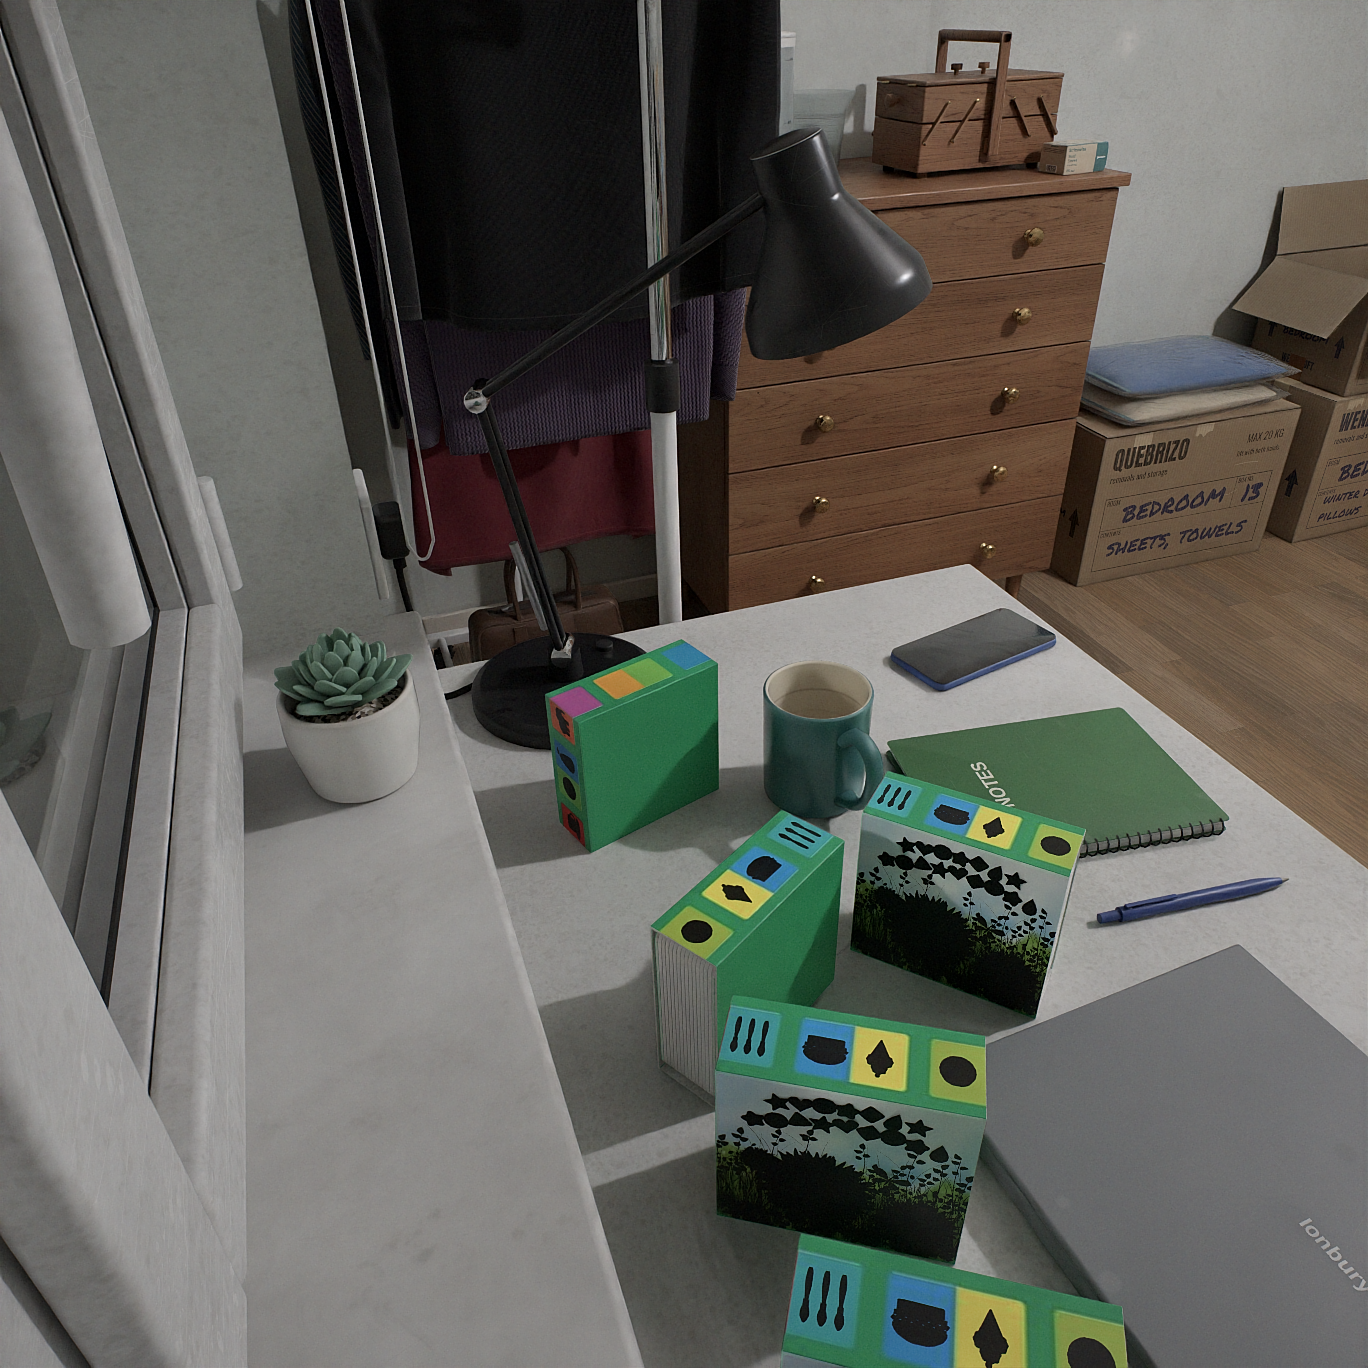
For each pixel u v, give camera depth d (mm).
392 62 1053
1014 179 1945
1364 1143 544
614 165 1136
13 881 240
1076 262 2042
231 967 464
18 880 243
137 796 512
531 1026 514
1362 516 2835
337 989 536
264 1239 429
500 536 1755
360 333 1704
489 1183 446
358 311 1687
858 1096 468
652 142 891
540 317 1192
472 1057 500
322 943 563
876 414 2066
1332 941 688
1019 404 2167
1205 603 2540
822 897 610
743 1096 486
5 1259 246
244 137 640
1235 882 723
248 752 708
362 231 1340
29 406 176
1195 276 2713
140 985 413
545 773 858
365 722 622
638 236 1180
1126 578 2656
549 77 1082
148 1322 271
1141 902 705
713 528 2169
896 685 952
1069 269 2044
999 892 606
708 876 586
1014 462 2239
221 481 738
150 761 535
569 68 1084
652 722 755
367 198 1143
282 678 649
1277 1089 572
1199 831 773
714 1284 516
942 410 2113
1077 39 2294
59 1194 237
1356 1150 541
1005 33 1867
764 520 2105
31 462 181
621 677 758
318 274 2033
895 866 636
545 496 1747
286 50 1837
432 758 697
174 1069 380
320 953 557
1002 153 1999
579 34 1072
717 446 2047
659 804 799
